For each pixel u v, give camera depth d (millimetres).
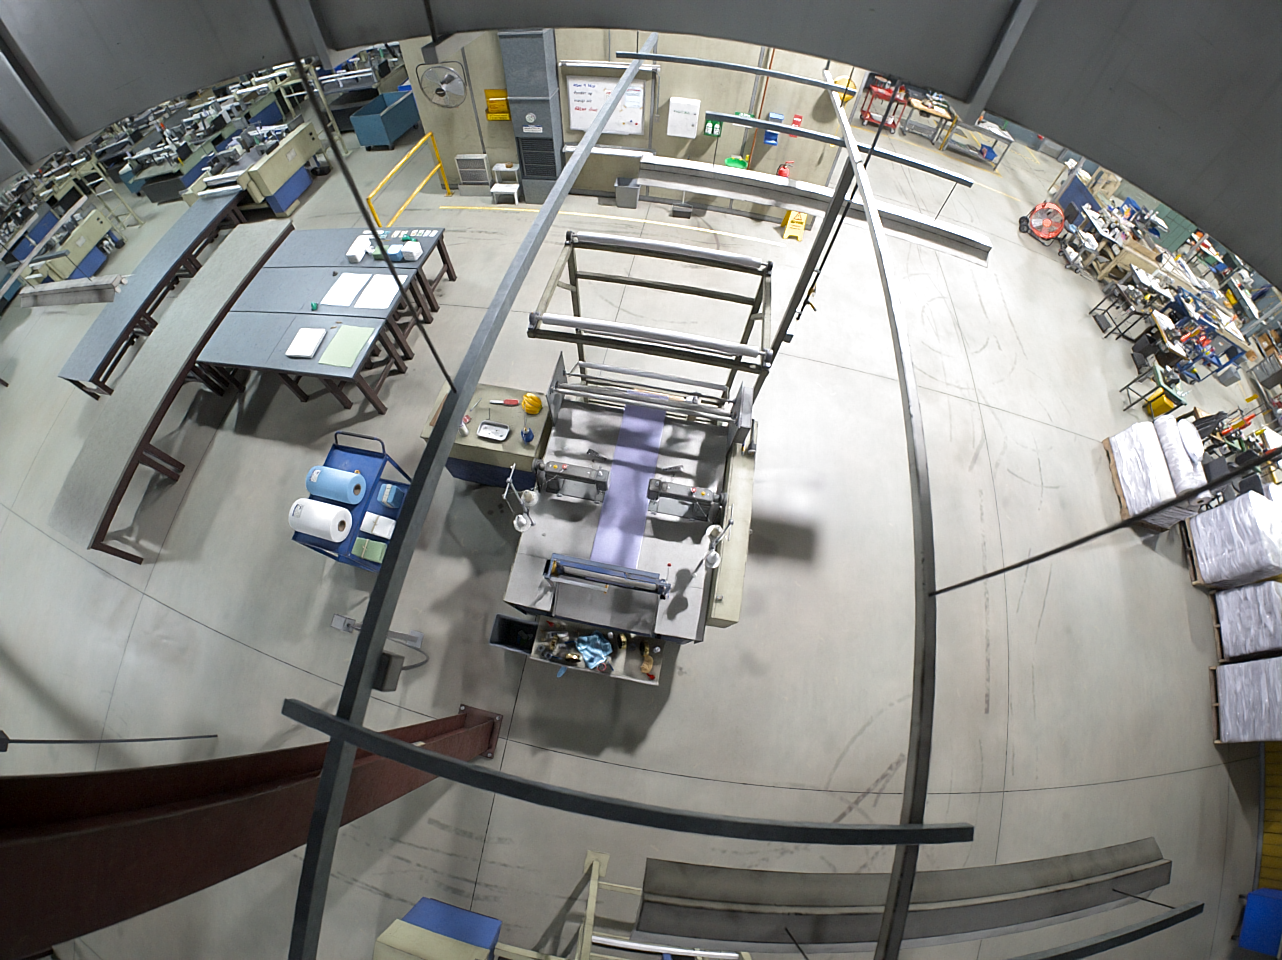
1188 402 4985
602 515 3093
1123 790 2819
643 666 2928
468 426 3370
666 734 3315
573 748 3261
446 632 3603
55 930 284
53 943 269
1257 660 3062
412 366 4716
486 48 4132
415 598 3710
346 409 4490
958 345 5042
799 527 4025
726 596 2756
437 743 2196
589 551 2995
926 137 7745
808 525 4033
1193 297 4670
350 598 3685
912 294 5385
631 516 3093
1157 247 5486
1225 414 3303
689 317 5025
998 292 5576
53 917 292
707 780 3166
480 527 3985
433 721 2668
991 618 3651
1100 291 5947
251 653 3422
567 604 2977
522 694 3422
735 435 2994
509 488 4029
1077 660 3430
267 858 903
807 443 4382
